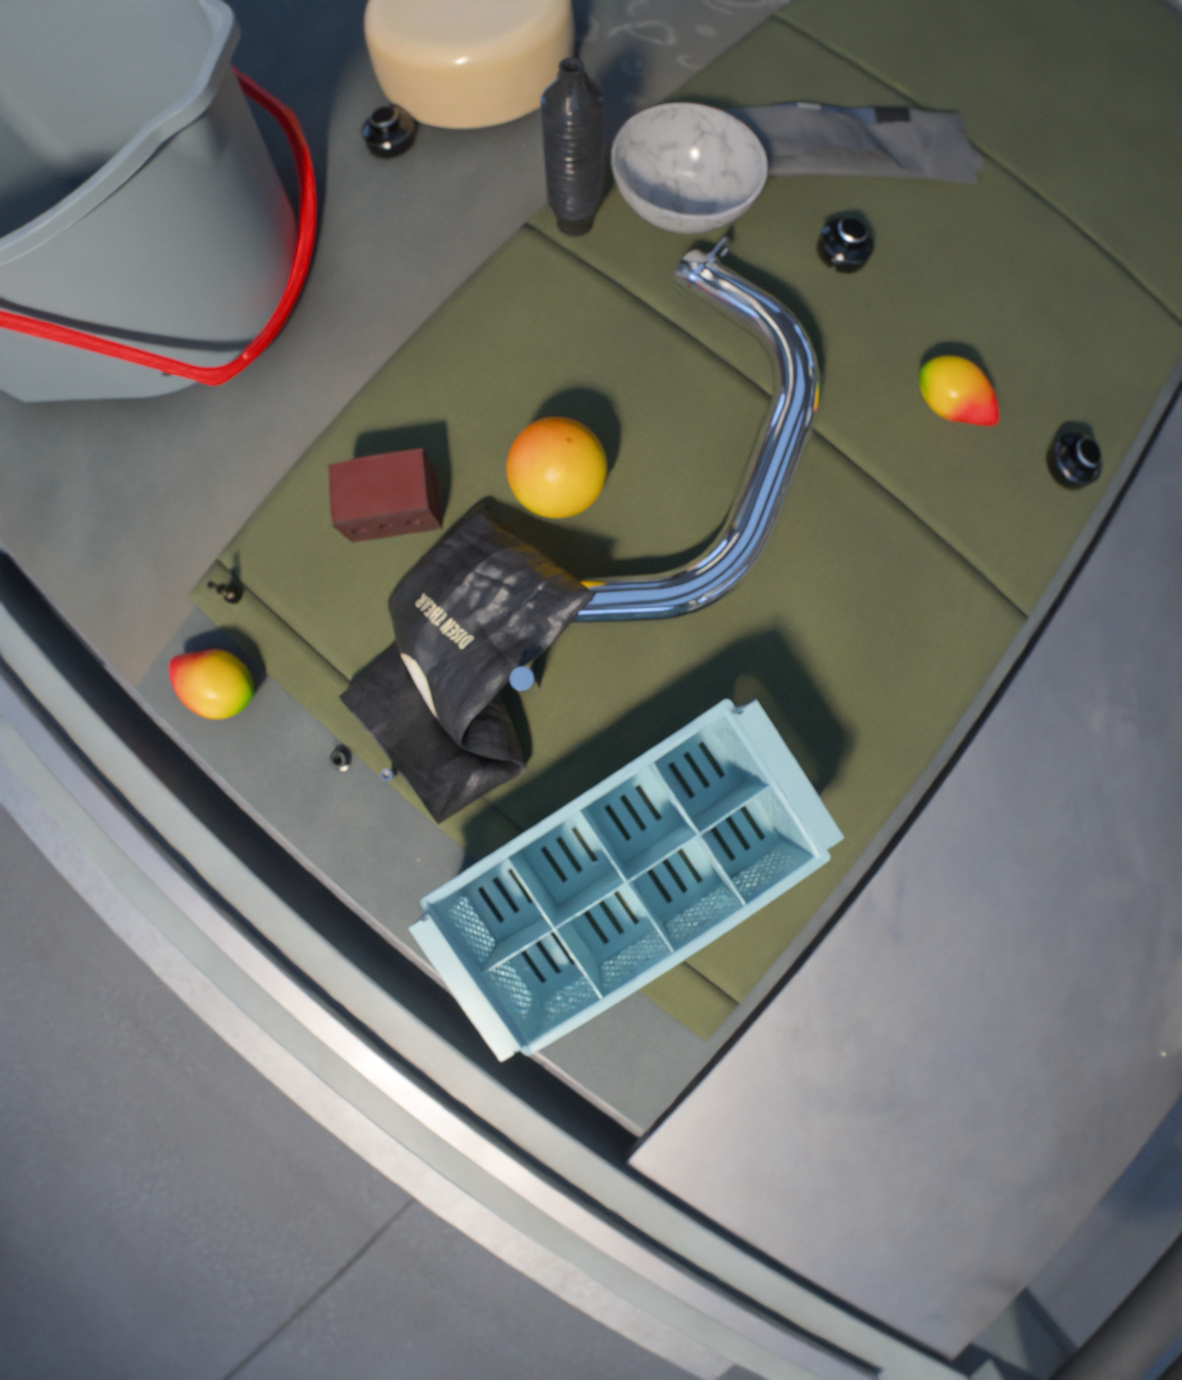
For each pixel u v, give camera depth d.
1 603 0.590
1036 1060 0.569
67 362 0.530
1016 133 0.639
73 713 0.580
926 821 0.586
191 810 0.578
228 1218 1.386
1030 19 0.656
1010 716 0.593
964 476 0.608
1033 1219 0.555
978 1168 0.561
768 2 0.654
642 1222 0.546
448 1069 0.557
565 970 0.573
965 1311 0.548
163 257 0.457
